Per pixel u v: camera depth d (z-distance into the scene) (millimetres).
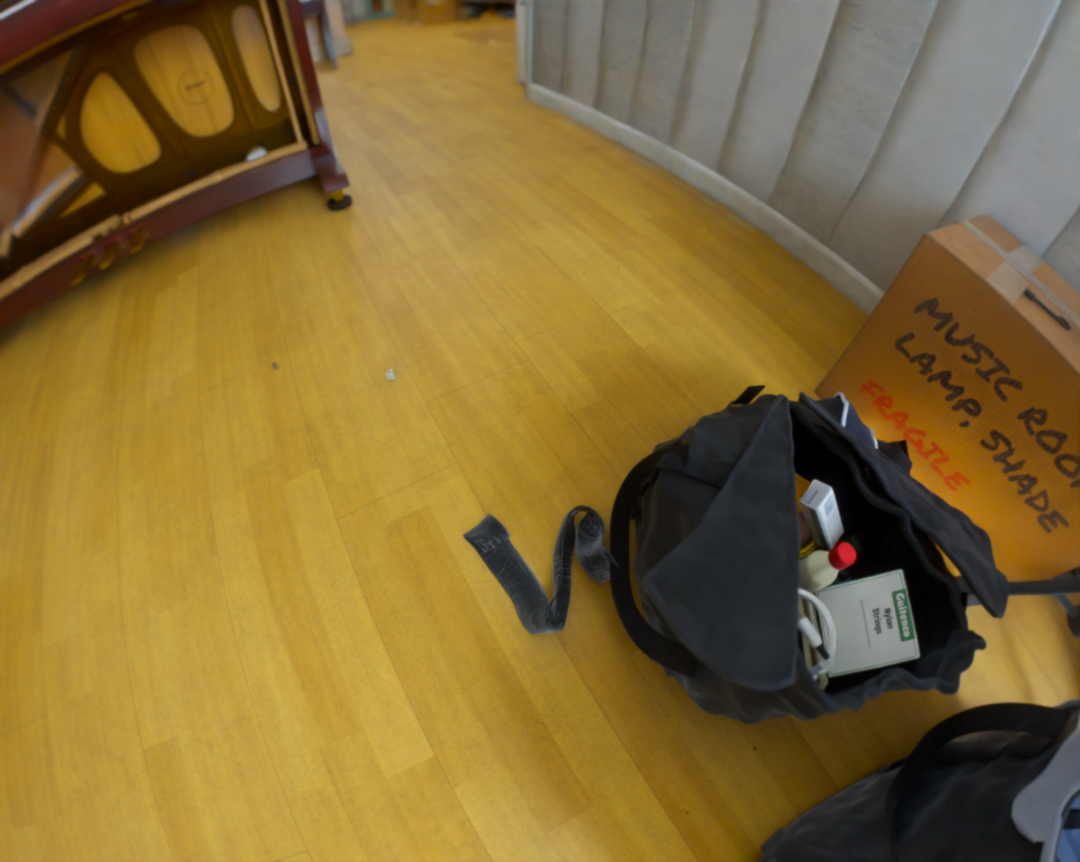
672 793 397
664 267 903
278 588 523
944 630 347
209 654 467
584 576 543
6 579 482
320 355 752
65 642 445
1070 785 141
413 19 3551
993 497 444
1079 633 340
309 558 548
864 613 402
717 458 450
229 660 466
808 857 275
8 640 428
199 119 949
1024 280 393
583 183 1126
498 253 920
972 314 404
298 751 414
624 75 1150
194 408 688
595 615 515
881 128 627
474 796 399
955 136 507
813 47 647
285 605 511
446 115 1494
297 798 384
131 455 631
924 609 399
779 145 858
